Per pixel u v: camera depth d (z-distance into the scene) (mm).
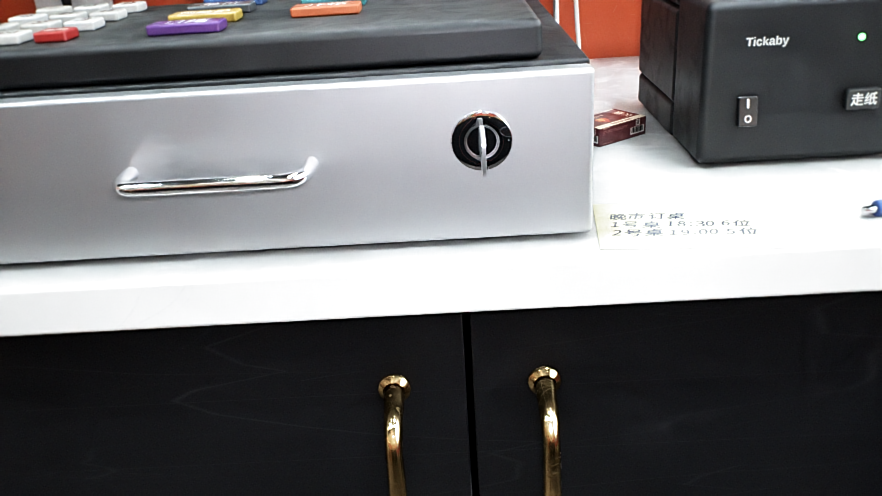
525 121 438
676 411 519
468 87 431
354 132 441
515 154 446
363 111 436
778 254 442
